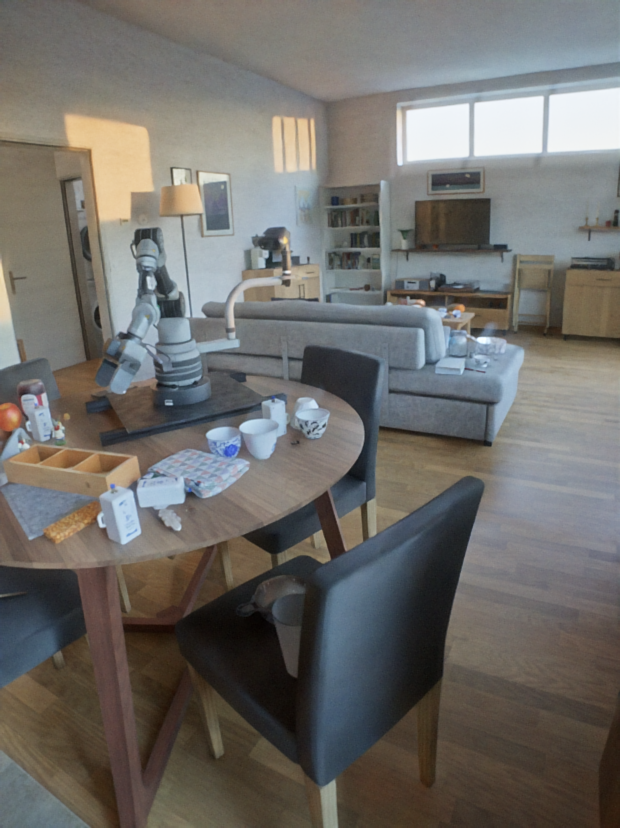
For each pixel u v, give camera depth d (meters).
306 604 0.633
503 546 2.019
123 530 0.826
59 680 1.419
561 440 2.999
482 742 1.197
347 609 0.631
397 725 1.264
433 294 6.244
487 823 1.011
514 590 1.756
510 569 1.873
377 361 1.596
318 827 0.831
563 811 1.024
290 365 3.444
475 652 1.493
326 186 6.576
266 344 3.488
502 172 5.785
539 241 5.833
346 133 6.530
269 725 0.829
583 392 3.851
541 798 1.053
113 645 0.927
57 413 1.515
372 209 6.662
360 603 0.645
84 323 5.535
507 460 2.782
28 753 1.194
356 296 7.169
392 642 0.764
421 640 0.854
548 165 5.519
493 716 1.268
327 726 0.729
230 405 1.405
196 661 0.993
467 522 0.805
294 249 6.308
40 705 1.332
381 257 6.508
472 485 0.793
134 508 0.844
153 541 0.842
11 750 1.202
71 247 5.257
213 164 4.796
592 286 5.312
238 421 1.390
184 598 1.720
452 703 1.319
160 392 1.412
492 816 1.024
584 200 5.454
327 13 3.733
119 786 0.971
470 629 1.590
